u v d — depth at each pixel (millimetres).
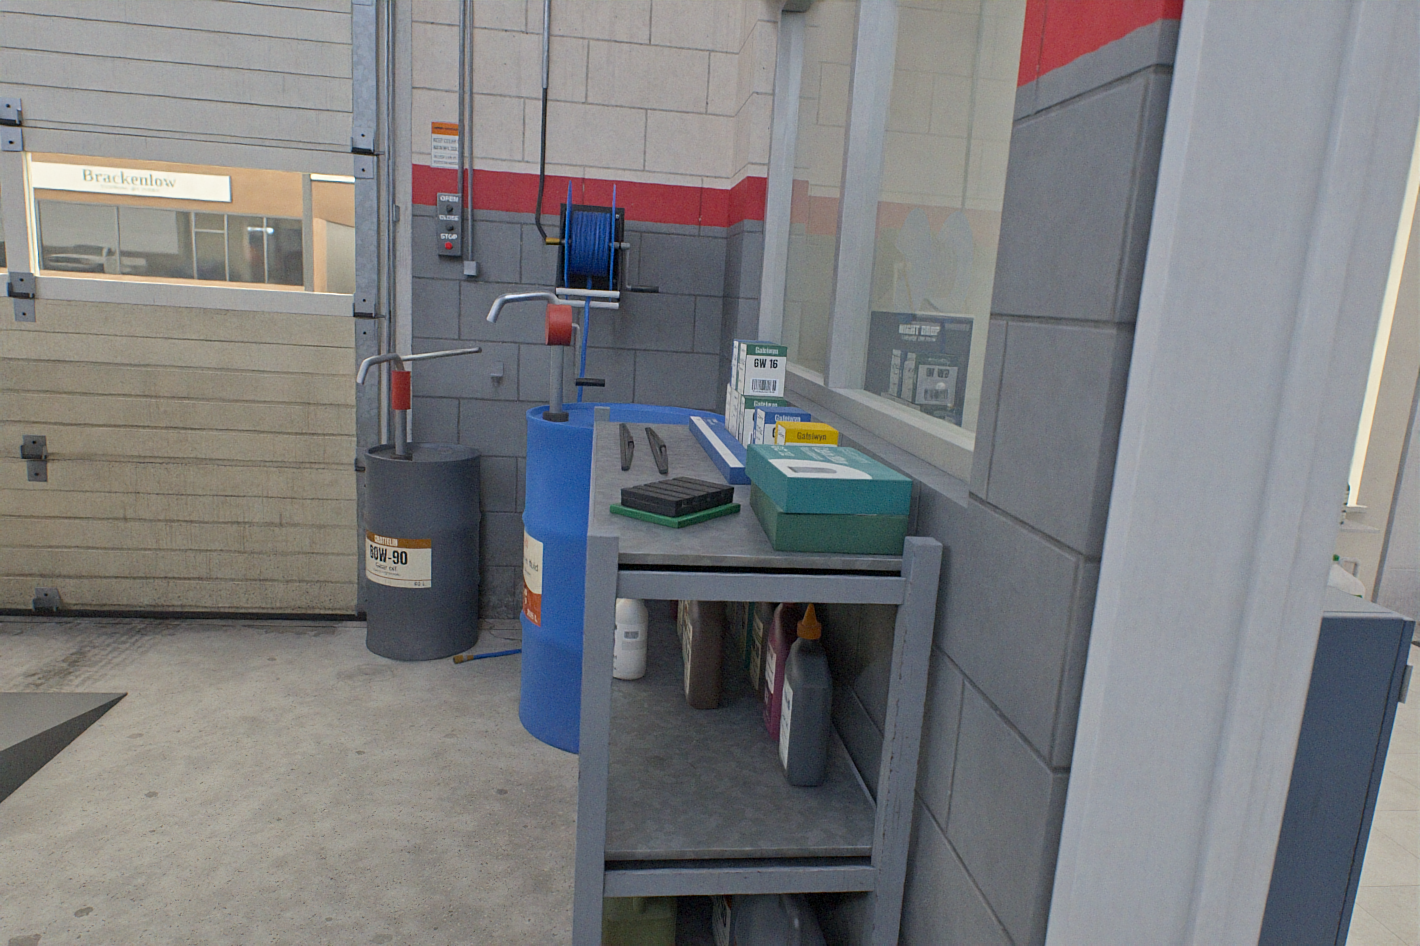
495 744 2469
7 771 2082
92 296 2957
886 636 1331
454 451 3145
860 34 1833
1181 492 742
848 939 1460
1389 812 2413
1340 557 3776
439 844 2018
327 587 3226
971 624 1038
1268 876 834
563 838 2069
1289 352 728
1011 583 943
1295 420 729
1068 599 830
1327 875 1291
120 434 3043
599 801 1100
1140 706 776
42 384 2984
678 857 1168
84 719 2395
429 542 2907
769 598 1091
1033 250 923
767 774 1363
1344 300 727
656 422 2575
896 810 1152
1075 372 833
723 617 1539
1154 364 718
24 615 3138
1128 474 744
